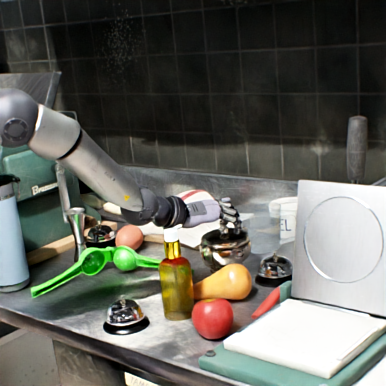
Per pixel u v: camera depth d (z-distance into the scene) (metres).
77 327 1.308
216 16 1.713
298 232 1.213
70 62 2.111
